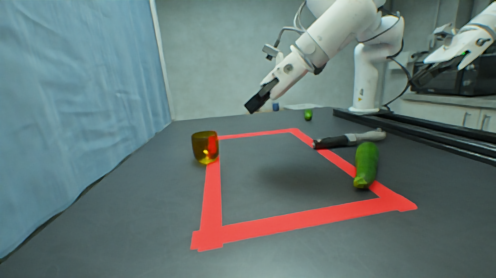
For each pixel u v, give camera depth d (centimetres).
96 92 55.4
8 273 26.6
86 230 33.7
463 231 28.3
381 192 38.5
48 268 27.0
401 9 212.6
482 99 118.3
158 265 26.3
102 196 44.1
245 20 203.9
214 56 208.0
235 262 25.9
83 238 32.0
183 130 100.3
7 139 32.2
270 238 29.4
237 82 218.6
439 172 44.3
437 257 24.7
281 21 209.7
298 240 28.7
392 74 232.6
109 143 58.7
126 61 74.7
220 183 46.1
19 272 26.7
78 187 45.8
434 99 142.3
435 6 179.9
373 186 40.7
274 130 88.4
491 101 112.2
